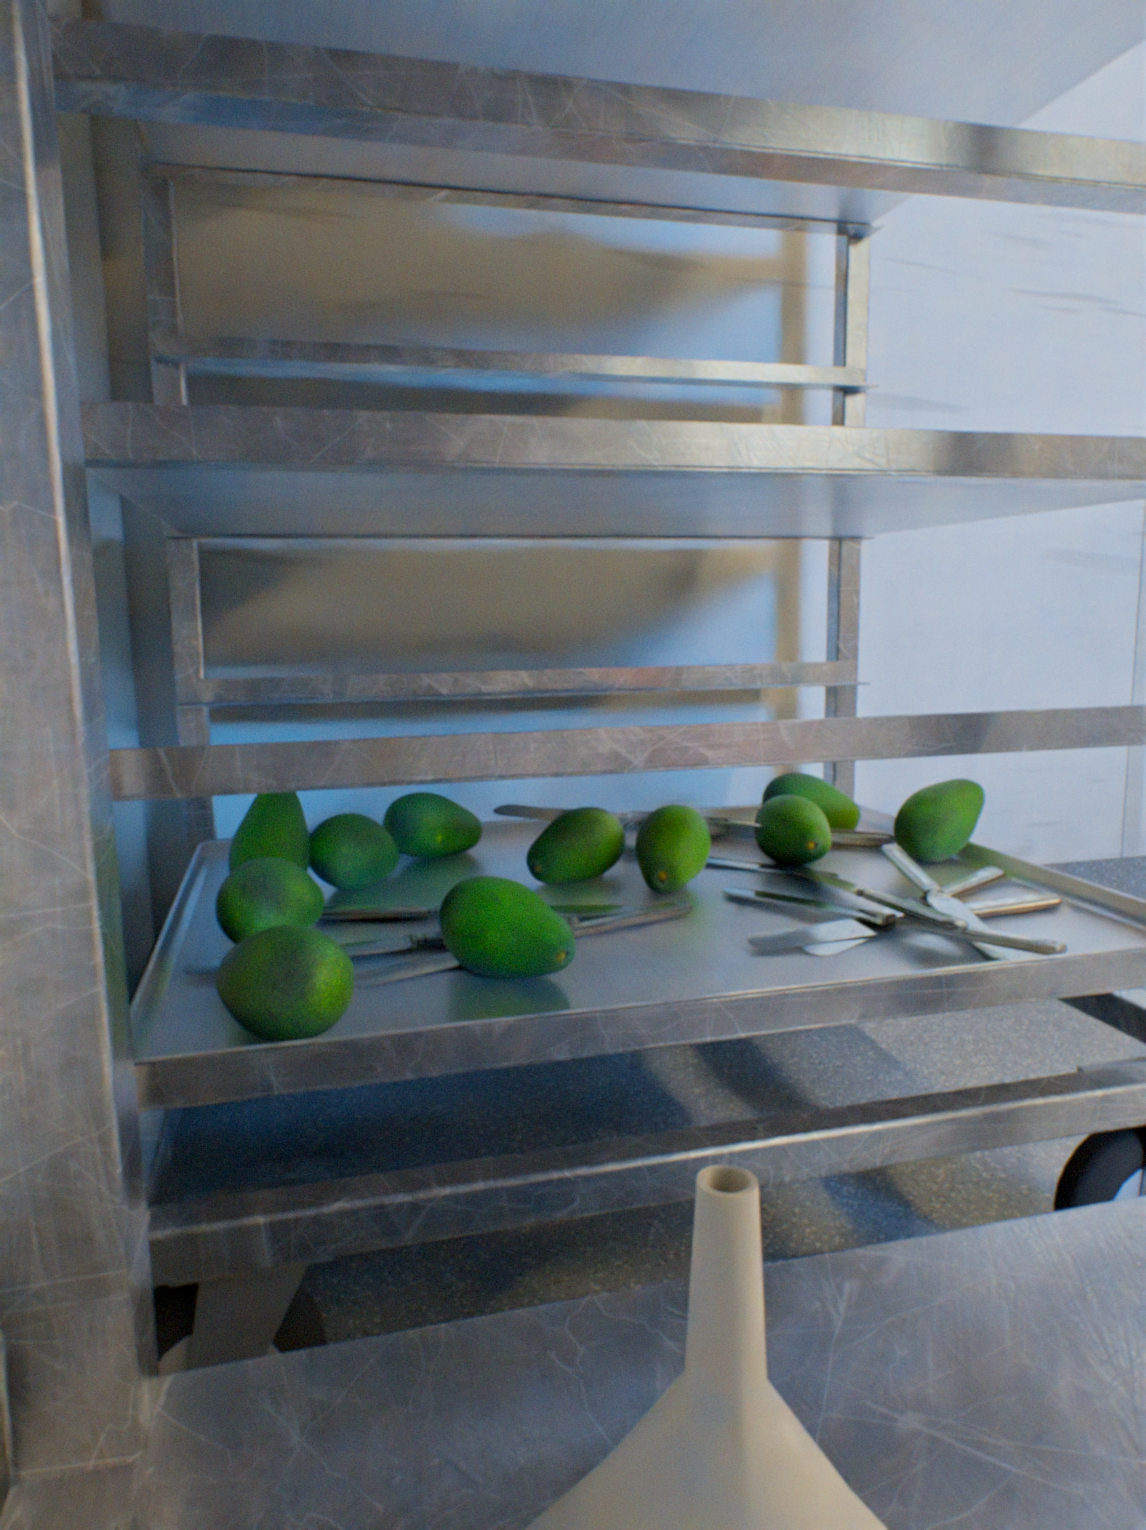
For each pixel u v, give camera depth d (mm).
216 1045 509
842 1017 537
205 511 652
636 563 1043
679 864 747
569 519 747
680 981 588
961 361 1100
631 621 1050
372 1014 546
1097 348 1139
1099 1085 561
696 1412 210
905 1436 302
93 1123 281
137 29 395
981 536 1136
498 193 856
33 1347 285
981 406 1114
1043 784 1204
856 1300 362
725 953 634
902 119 476
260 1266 452
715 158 468
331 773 454
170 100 408
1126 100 1105
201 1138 810
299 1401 319
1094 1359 332
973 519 797
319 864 761
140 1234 309
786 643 1097
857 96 703
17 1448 288
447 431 445
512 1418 311
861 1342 341
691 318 1021
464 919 584
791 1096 865
